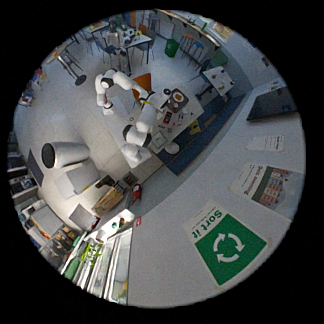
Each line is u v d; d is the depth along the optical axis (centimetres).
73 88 118.0
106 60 119.6
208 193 50.6
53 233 91.6
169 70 155.8
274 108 25.3
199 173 75.7
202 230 32.6
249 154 41.1
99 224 120.4
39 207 101.3
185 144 144.2
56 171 141.3
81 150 123.3
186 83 169.1
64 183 79.8
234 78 117.2
